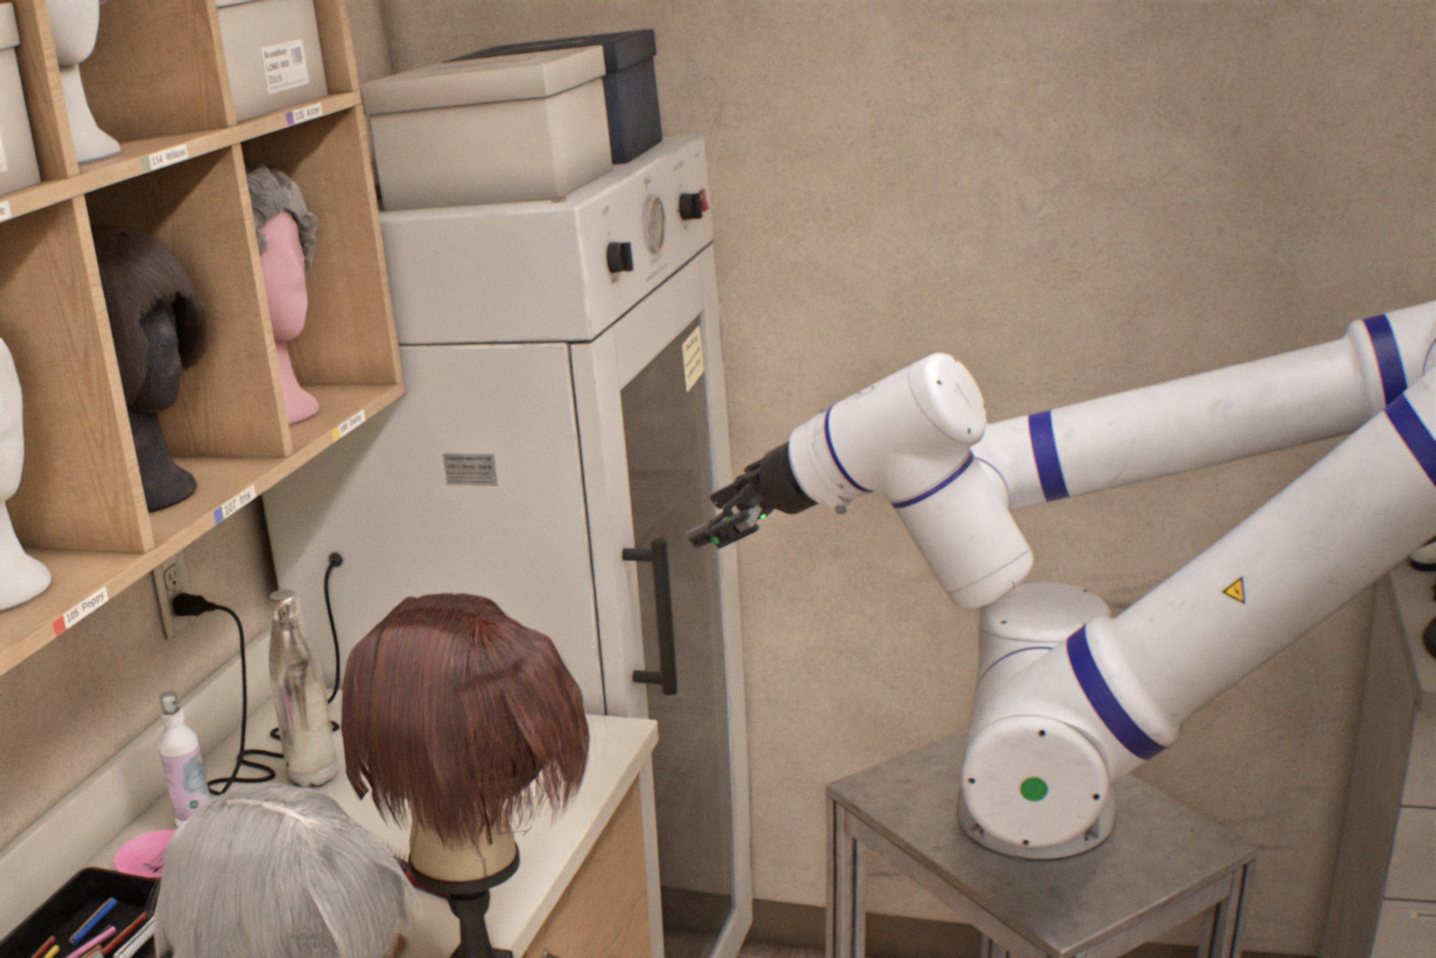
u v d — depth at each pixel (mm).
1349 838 2085
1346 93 1819
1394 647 1832
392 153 1977
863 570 2480
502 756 1384
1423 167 1794
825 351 2376
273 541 2243
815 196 2290
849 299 2324
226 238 1696
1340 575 1274
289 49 1789
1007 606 1679
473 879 1480
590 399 1906
